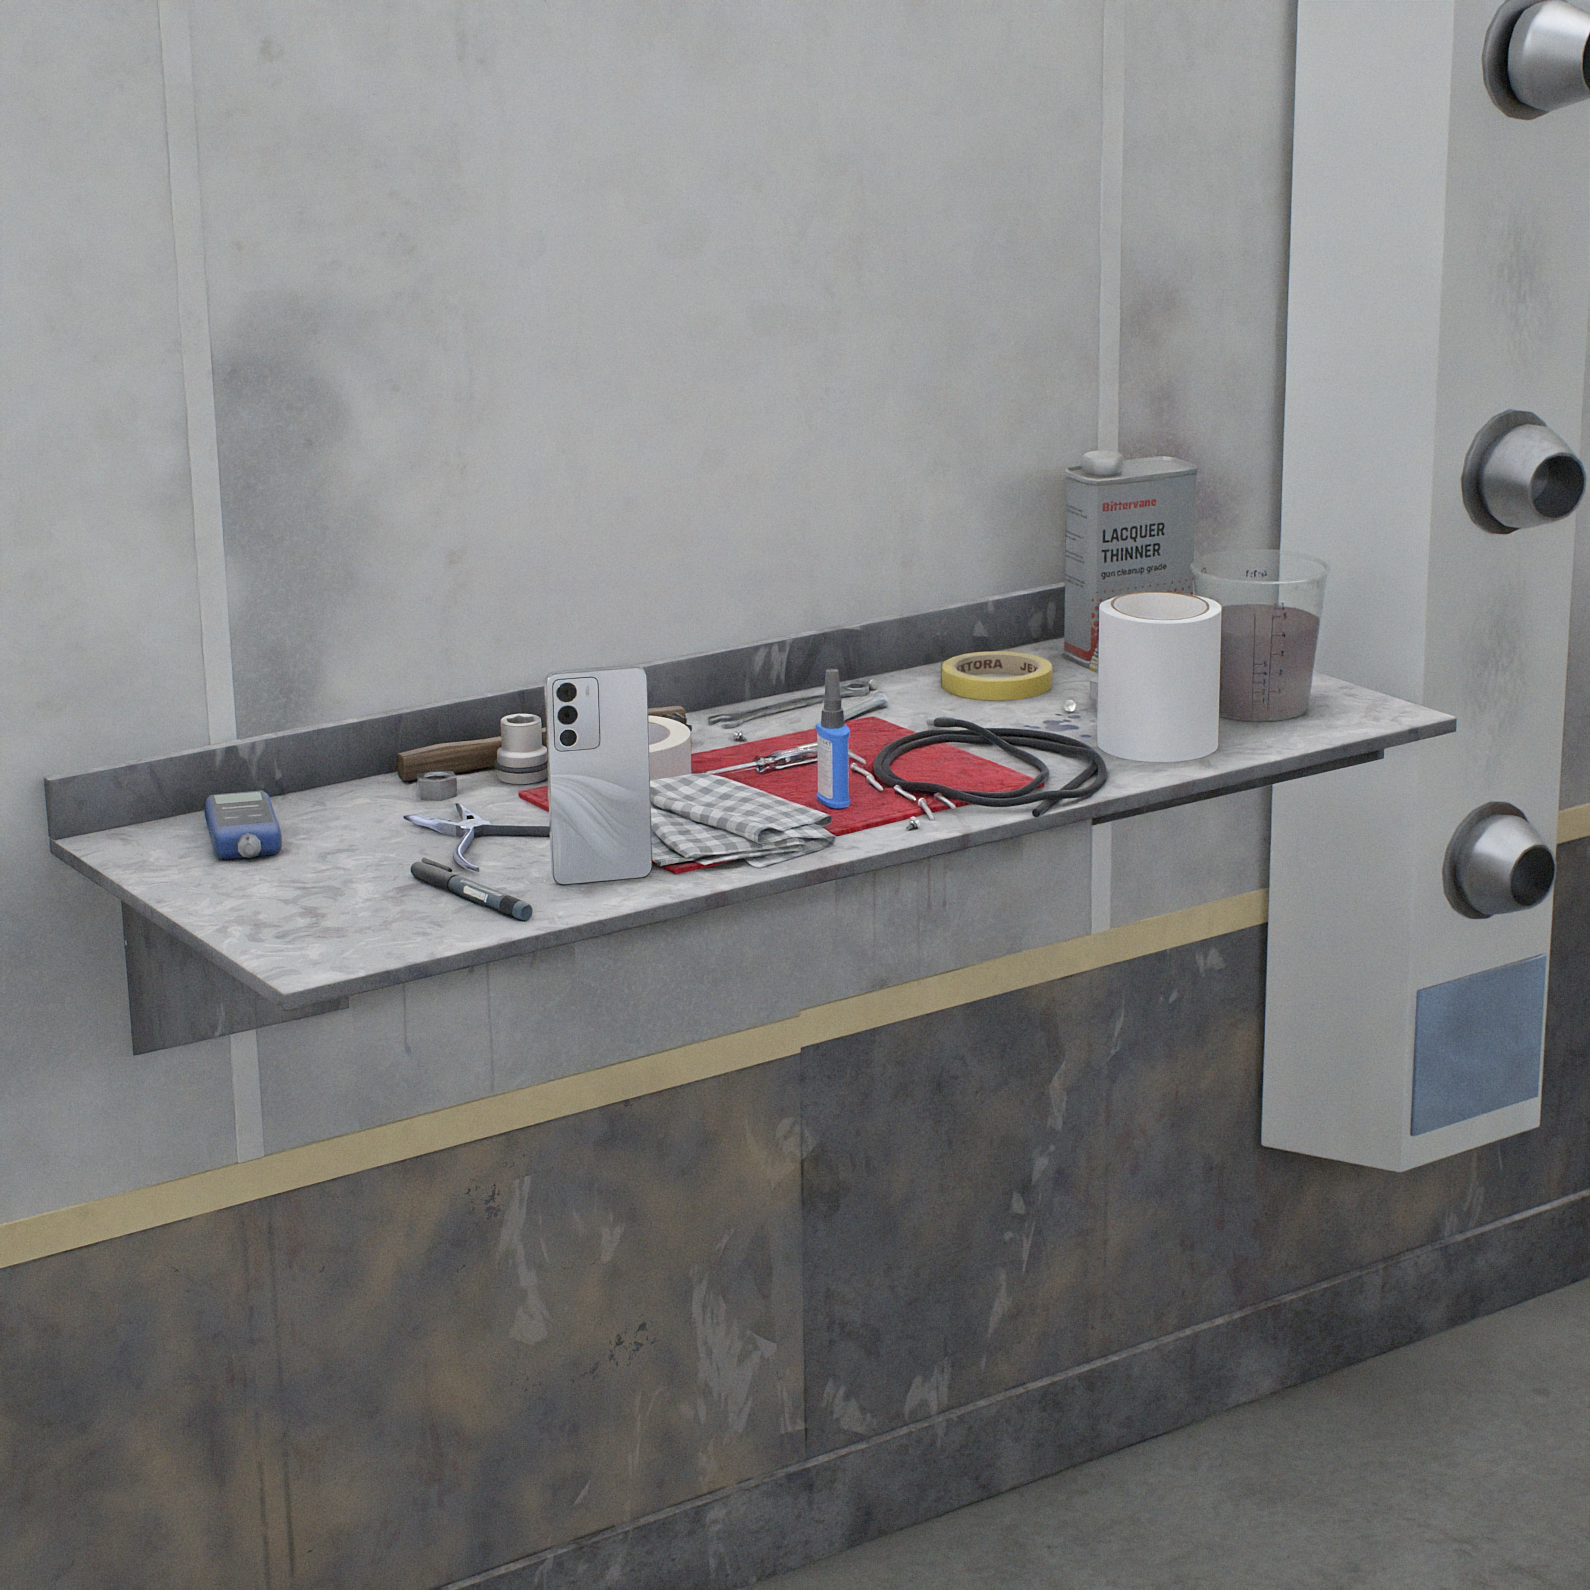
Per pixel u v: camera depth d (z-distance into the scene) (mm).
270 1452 2963
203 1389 2908
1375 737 2896
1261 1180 3584
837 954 3187
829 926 3173
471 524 2848
